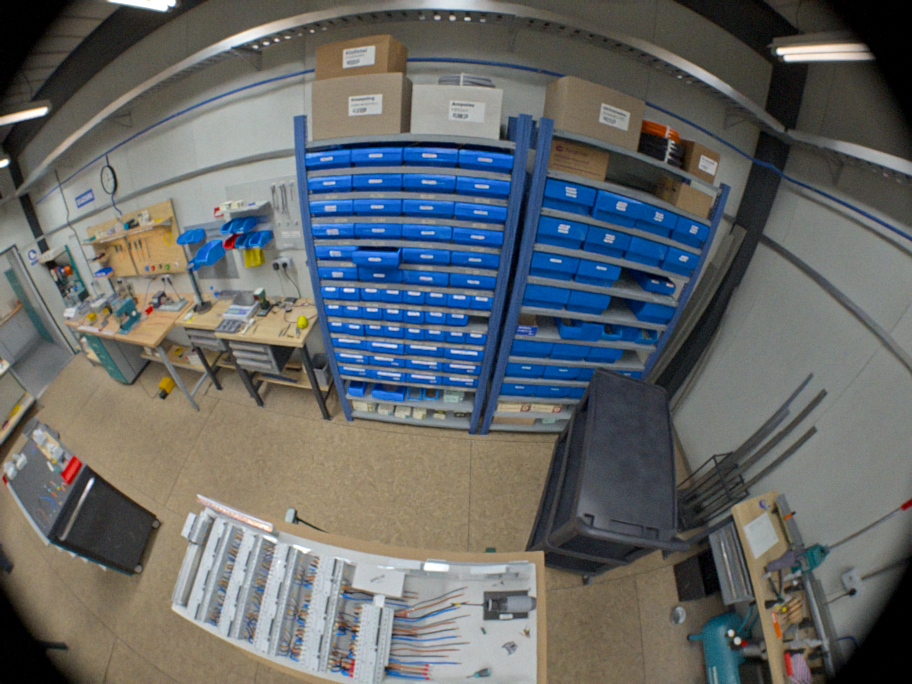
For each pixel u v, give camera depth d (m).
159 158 1.328
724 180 1.294
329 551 0.947
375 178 1.209
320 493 1.887
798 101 0.612
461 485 2.056
